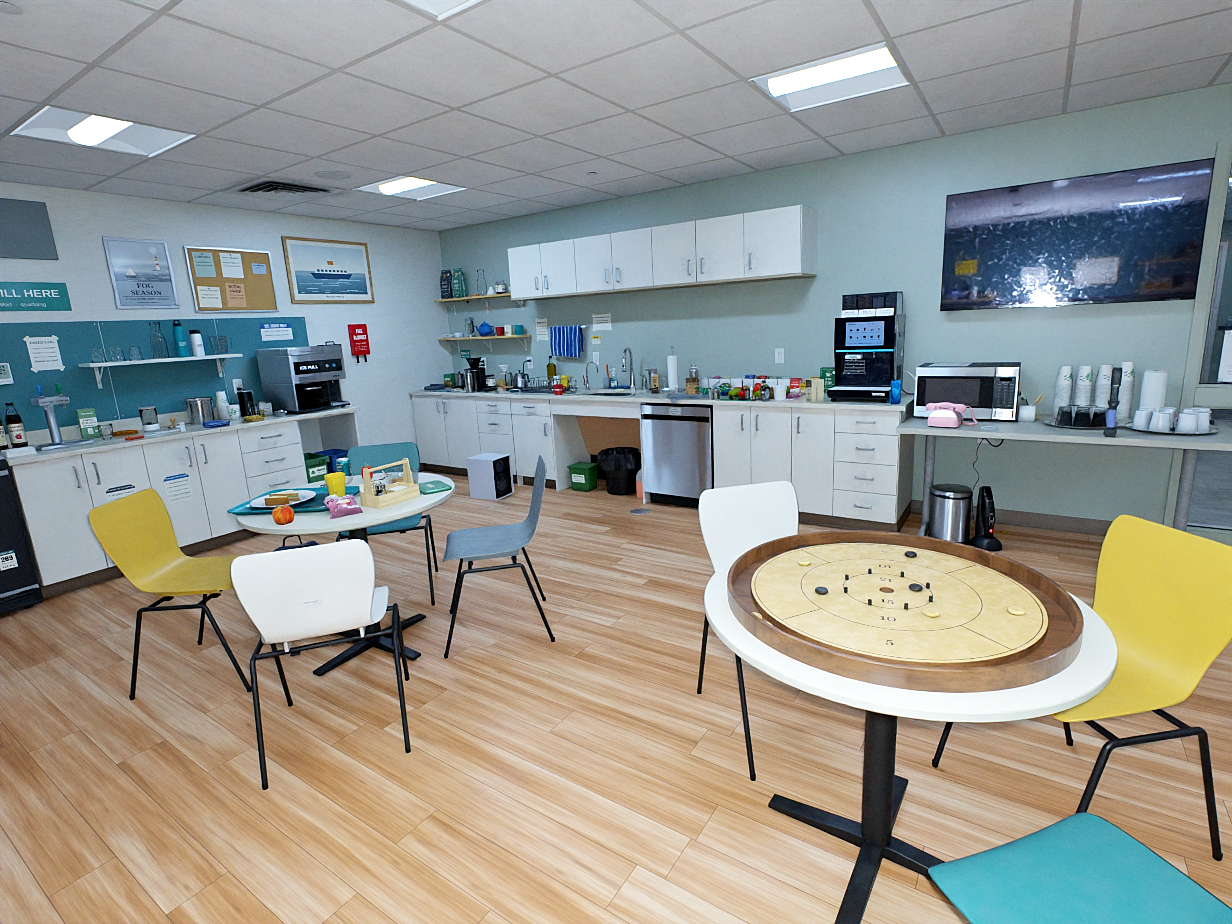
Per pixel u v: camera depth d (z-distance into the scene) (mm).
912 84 2925
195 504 4230
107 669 2826
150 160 3506
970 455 4128
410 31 2164
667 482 4774
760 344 4784
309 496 2732
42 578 3594
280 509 2384
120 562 2522
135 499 2695
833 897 1545
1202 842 1647
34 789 2074
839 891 1561
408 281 6228
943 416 3541
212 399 4655
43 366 3979
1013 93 3128
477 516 4855
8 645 3108
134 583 2541
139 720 2427
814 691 1188
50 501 3598
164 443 4051
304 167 3812
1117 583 1801
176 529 4146
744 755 2061
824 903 1531
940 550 1775
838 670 1213
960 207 3794
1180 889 1037
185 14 1977
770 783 1932
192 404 4505
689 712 2301
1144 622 1713
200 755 2202
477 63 2452
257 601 1911
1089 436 3139
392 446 3609
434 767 2080
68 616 3412
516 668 2659
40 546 3576
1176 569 1655
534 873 1657
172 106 2732
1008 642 1255
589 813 1851
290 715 2409
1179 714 2152
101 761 2197
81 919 1591
